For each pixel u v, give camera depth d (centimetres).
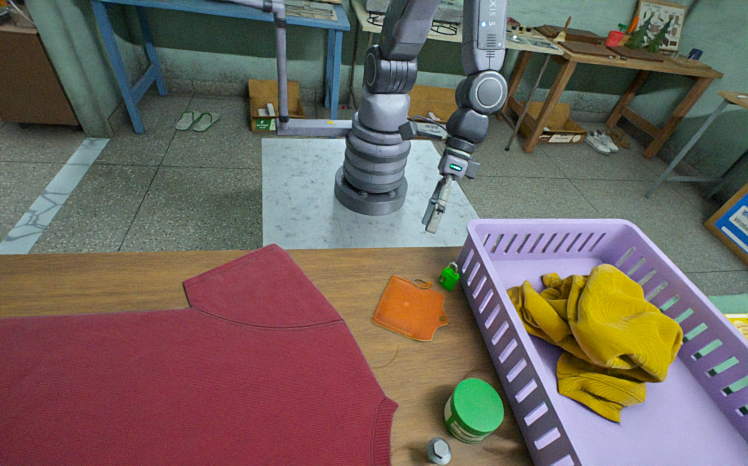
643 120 311.8
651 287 64.3
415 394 49.1
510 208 222.7
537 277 68.5
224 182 198.8
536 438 44.1
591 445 47.2
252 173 208.5
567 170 270.2
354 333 54.5
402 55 71.4
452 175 52.5
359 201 90.9
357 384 48.4
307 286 58.8
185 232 168.1
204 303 53.8
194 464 39.3
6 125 205.9
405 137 54.3
